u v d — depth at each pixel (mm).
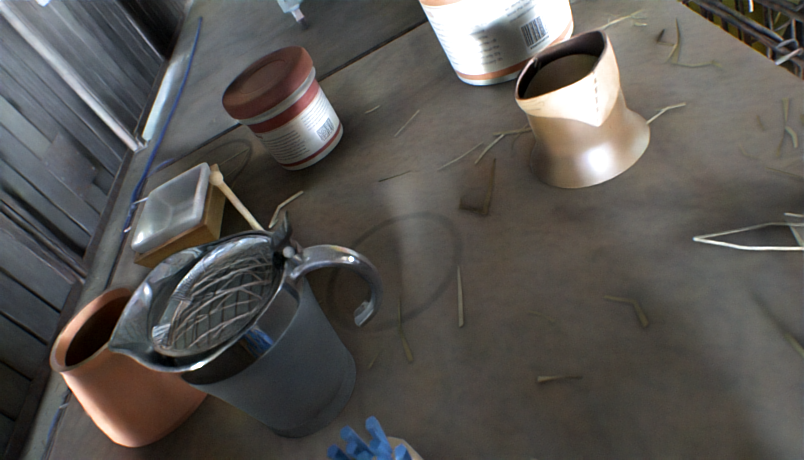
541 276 418
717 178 404
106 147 3318
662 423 313
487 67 606
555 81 435
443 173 557
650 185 428
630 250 398
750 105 435
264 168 741
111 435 495
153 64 4248
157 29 4771
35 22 3126
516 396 363
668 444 304
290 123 648
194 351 338
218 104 3458
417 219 528
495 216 483
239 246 389
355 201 594
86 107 3313
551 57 468
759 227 364
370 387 422
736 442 291
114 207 3119
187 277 384
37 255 2468
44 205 2649
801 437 279
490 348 397
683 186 413
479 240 472
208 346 336
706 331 335
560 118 432
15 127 2708
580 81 412
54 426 598
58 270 2539
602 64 418
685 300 354
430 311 445
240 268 367
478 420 364
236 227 672
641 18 578
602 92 420
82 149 3103
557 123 436
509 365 381
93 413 482
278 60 671
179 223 629
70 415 572
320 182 652
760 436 287
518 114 565
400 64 762
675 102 475
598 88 417
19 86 2868
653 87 500
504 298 420
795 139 393
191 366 328
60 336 498
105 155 3273
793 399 292
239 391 363
